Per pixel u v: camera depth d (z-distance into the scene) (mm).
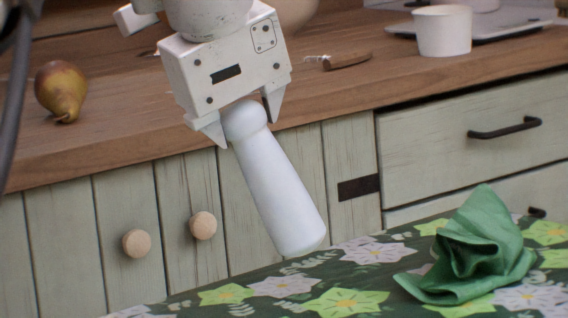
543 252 1364
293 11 2167
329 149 1800
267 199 1228
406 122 1868
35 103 1863
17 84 474
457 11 1985
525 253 1296
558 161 2181
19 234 1565
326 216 1813
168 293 1694
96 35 2229
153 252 1670
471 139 1940
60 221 1592
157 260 1675
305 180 1785
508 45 1977
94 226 1619
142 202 1651
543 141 2023
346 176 1822
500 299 1244
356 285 1318
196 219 1666
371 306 1257
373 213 1858
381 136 1847
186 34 1164
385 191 1864
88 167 1580
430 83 1856
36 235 1577
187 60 1153
